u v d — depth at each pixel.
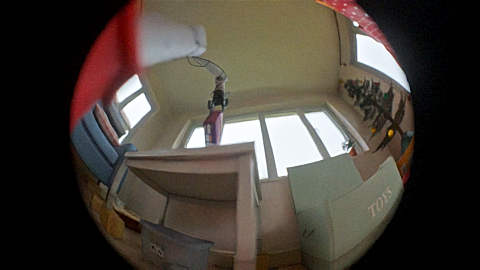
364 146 0.778
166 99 2.032
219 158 0.359
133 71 0.051
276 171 1.021
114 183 0.277
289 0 0.700
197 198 0.745
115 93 0.059
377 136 0.714
